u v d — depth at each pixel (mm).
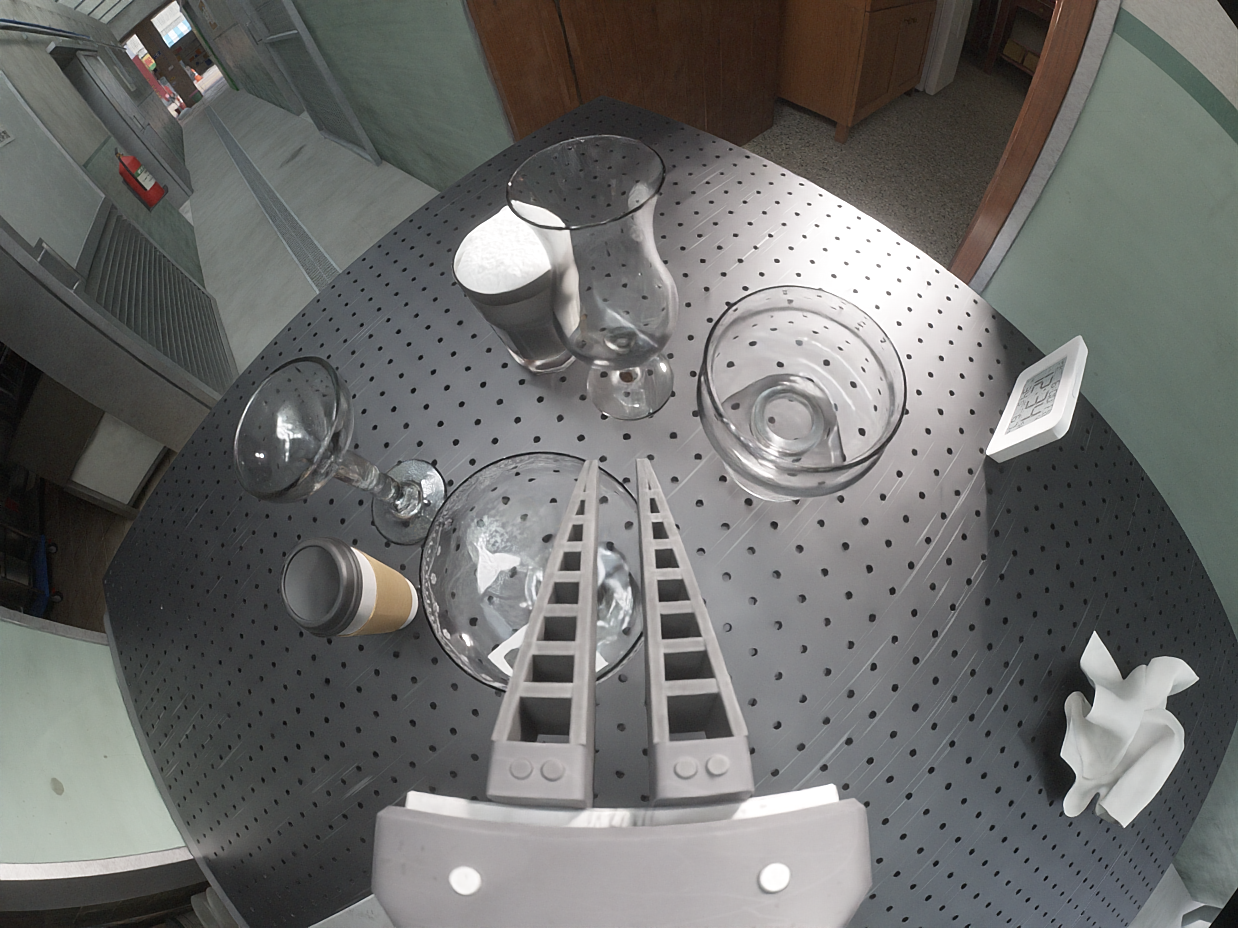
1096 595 256
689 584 121
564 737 304
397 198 1835
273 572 384
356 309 484
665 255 439
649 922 54
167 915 600
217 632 370
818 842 62
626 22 869
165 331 1138
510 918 54
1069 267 315
